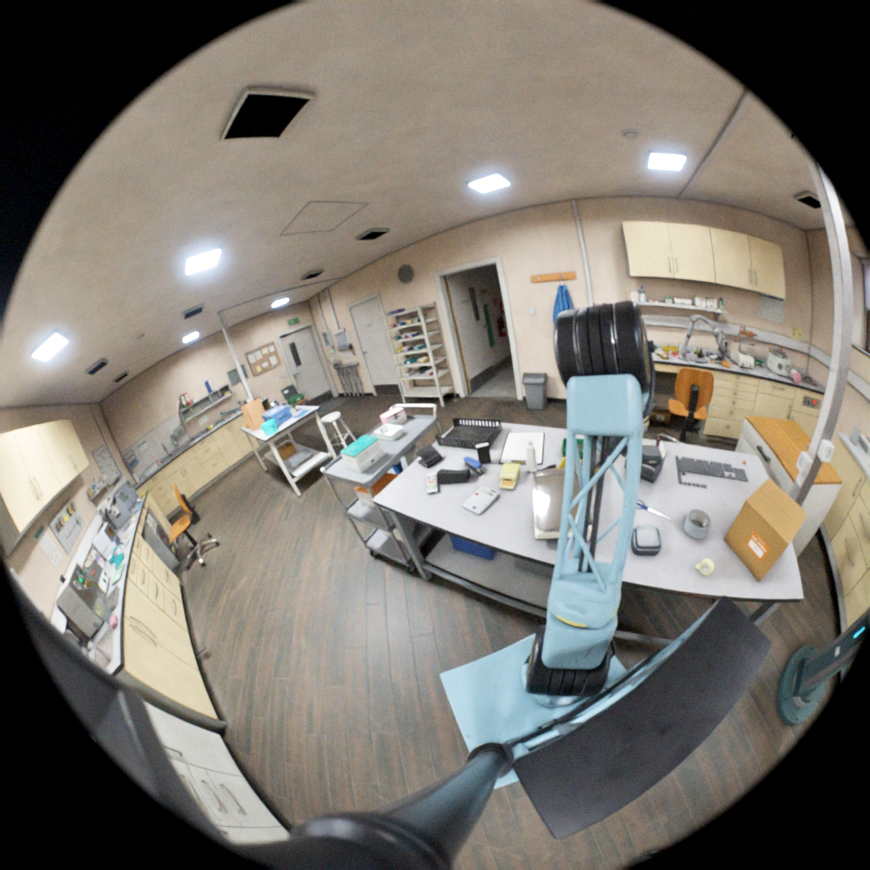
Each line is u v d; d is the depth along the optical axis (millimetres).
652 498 883
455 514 1118
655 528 726
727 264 1221
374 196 1542
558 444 1384
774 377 1212
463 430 1754
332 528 2356
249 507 2951
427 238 3287
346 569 1896
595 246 2243
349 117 535
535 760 106
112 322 826
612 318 237
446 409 4251
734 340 1548
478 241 2963
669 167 777
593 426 269
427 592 1617
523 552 871
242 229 1159
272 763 487
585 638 262
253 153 500
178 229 661
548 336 3212
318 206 1386
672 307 2079
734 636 113
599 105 424
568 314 279
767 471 806
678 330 2163
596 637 258
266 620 1479
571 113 563
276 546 2231
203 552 2234
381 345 4992
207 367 3903
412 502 1245
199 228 808
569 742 112
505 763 226
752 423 1000
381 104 499
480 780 99
